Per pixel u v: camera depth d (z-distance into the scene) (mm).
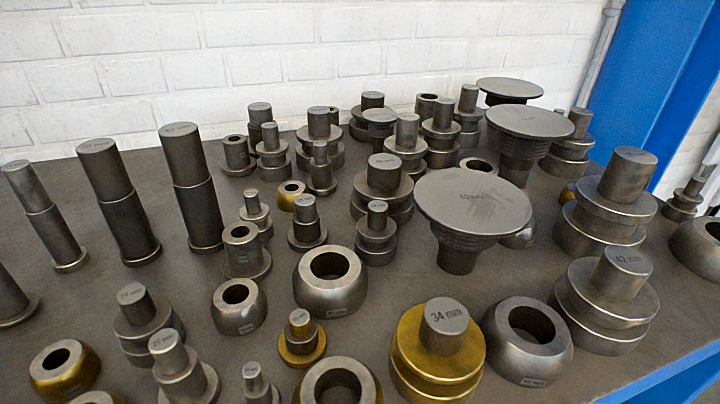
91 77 625
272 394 305
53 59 593
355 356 355
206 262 456
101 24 588
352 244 492
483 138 793
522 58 914
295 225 464
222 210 548
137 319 317
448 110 628
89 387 319
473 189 421
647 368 348
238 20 656
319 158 562
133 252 434
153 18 609
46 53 583
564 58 962
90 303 396
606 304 344
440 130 644
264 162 606
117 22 595
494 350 336
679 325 392
